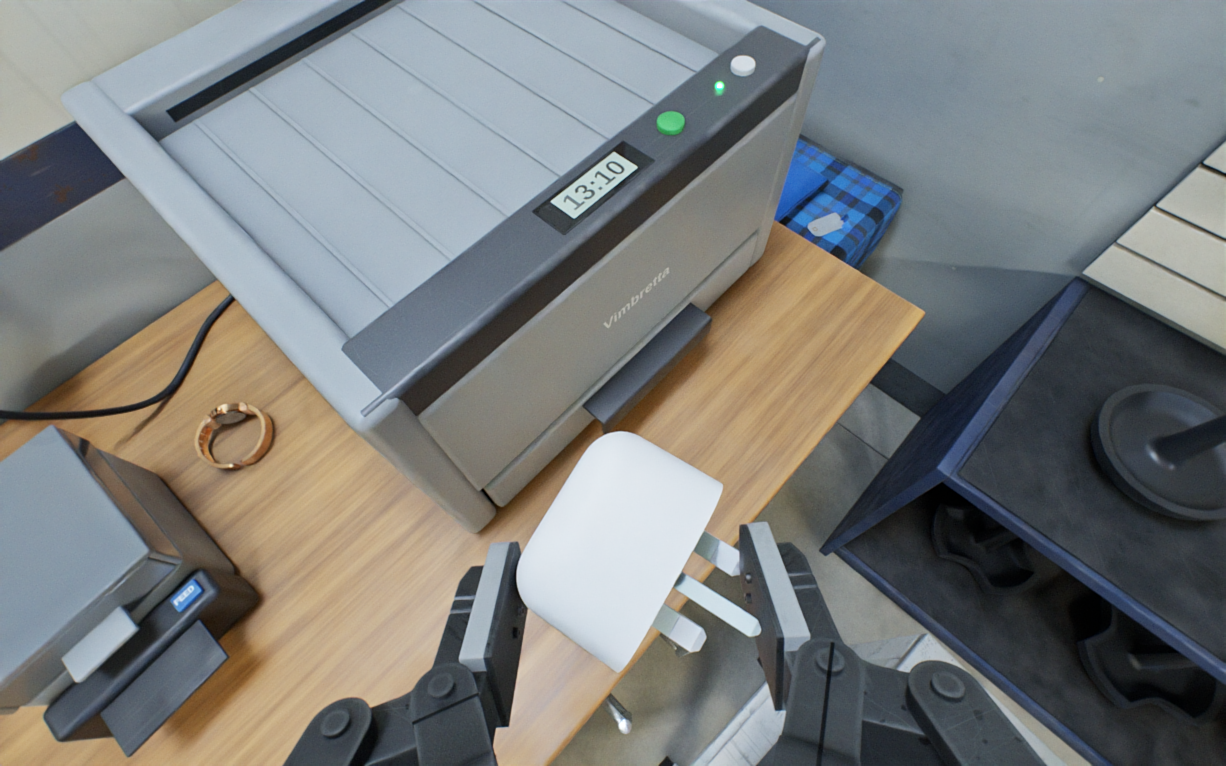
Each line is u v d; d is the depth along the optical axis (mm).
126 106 414
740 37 431
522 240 336
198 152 429
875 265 1254
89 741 446
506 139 418
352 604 484
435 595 484
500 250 333
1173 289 853
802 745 91
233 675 463
